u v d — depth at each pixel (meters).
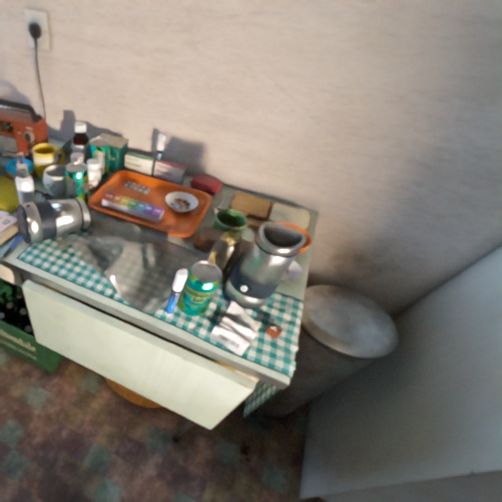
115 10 0.832
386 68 0.684
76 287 0.720
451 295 0.869
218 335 0.644
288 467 1.173
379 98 0.718
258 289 0.631
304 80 0.751
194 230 0.827
